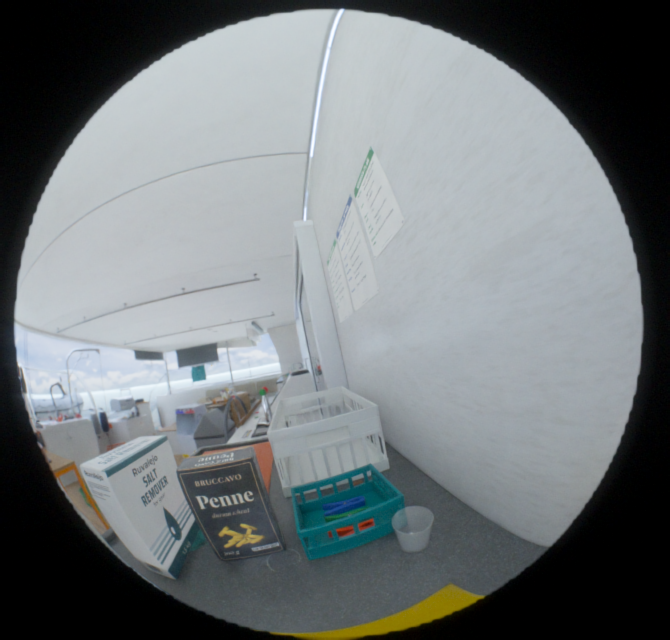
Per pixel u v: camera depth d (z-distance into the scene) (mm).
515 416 180
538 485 127
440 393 322
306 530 218
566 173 75
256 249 1521
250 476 247
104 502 114
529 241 141
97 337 2295
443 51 92
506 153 127
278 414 622
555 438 122
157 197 751
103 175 454
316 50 317
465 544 162
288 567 191
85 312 1452
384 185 359
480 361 232
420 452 404
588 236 79
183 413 2575
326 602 117
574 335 111
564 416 116
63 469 263
